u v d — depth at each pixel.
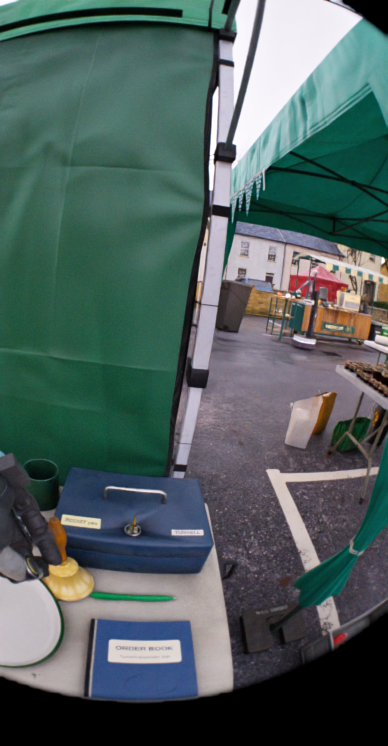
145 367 0.682
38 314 0.671
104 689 0.101
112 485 0.493
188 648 0.204
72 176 0.621
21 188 0.627
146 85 0.568
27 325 0.677
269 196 3.063
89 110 0.592
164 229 0.633
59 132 0.602
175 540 0.370
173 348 0.681
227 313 6.861
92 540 0.358
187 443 0.717
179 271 0.650
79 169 0.617
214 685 0.103
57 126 0.597
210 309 0.655
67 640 0.213
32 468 0.539
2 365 0.693
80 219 0.631
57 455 0.736
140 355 0.680
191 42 0.535
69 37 0.542
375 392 1.310
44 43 0.546
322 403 2.238
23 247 0.641
